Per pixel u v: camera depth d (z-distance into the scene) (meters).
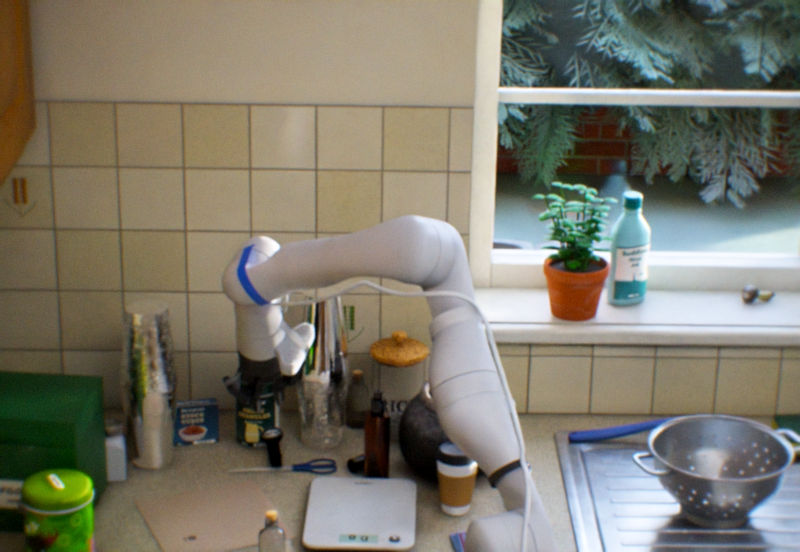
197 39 2.895
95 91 2.924
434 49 2.908
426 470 2.866
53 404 2.700
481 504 2.829
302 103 2.937
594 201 3.029
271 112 2.934
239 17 2.883
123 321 3.067
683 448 2.884
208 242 3.015
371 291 3.053
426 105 2.942
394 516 2.750
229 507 2.798
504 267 3.221
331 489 2.828
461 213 3.004
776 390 3.134
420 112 2.938
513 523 2.221
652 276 3.232
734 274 3.233
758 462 2.859
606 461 2.982
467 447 2.289
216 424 3.002
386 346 3.002
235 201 2.989
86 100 2.930
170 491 2.849
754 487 2.698
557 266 3.108
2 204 2.985
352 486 2.839
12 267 3.026
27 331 3.069
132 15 2.879
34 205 2.986
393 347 2.999
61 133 2.941
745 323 3.098
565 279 3.045
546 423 3.108
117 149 2.954
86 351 3.086
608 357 3.106
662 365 3.112
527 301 3.173
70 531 2.585
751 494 2.704
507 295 3.198
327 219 3.004
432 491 2.866
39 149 2.951
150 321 2.822
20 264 3.024
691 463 2.883
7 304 3.050
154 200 2.986
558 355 3.104
